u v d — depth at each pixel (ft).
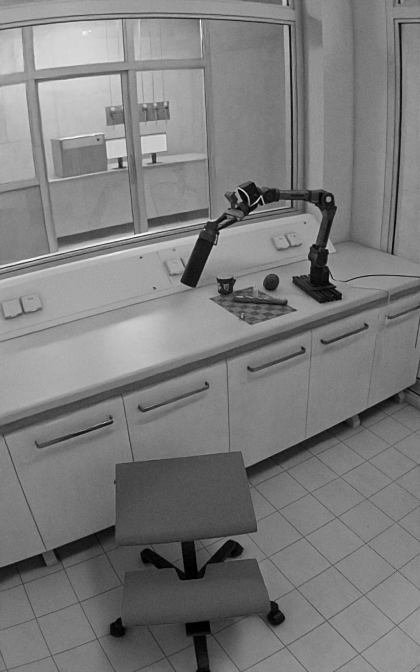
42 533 5.956
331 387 7.865
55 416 5.482
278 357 6.946
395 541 6.579
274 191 6.612
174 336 6.388
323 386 7.743
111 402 5.778
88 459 5.903
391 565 6.202
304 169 9.269
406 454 8.255
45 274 7.089
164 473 5.390
